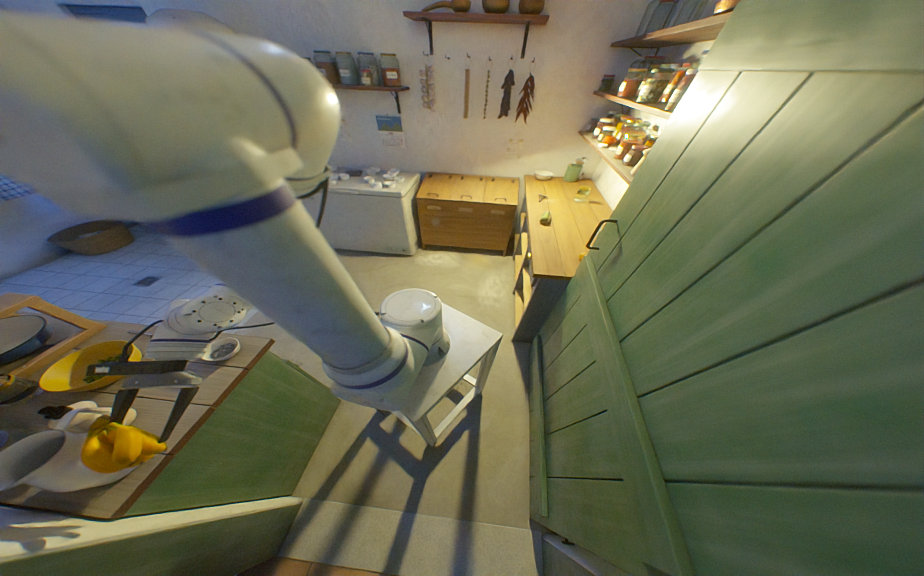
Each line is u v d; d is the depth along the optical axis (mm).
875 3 269
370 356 454
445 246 2793
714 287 423
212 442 745
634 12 1500
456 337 918
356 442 1331
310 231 280
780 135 363
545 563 1000
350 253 2635
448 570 1001
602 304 781
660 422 483
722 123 471
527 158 2238
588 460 717
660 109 990
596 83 1778
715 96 500
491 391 1562
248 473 894
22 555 397
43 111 122
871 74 279
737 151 428
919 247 226
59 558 435
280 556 1016
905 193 240
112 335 878
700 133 522
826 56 305
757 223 372
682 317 478
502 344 1830
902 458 215
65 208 185
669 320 510
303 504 1136
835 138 300
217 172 192
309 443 1236
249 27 1737
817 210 304
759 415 324
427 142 2219
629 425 535
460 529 1091
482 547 1052
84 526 498
